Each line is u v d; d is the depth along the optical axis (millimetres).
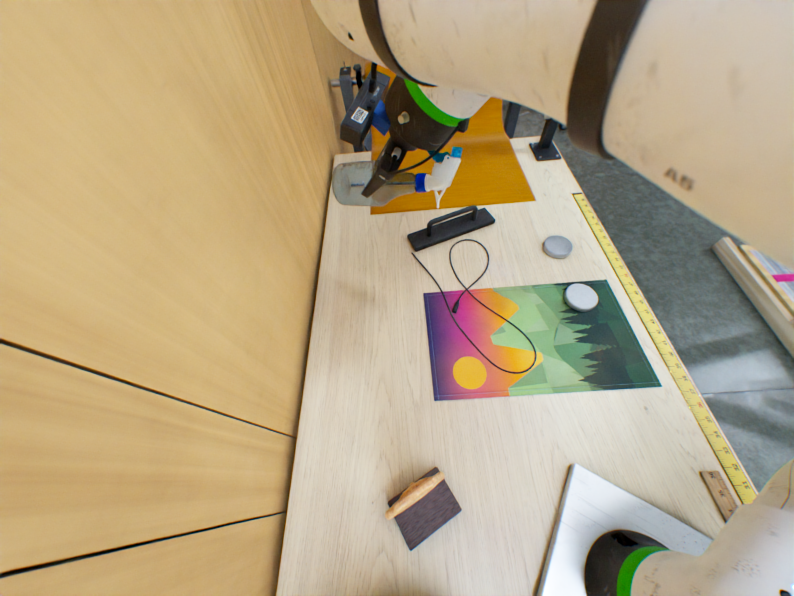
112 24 268
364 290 749
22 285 192
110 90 261
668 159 95
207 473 344
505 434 551
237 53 479
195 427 330
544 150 1000
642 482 498
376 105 401
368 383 620
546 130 953
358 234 857
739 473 494
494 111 1113
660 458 514
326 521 498
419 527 469
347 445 559
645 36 83
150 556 266
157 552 273
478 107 340
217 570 348
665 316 1610
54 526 199
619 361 608
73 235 224
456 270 763
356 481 526
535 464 522
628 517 460
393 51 181
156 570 271
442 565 458
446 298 718
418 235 817
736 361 1457
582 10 95
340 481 528
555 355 623
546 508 488
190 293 338
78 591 210
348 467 539
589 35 92
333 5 198
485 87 156
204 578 327
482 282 738
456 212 783
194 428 329
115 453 242
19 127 197
